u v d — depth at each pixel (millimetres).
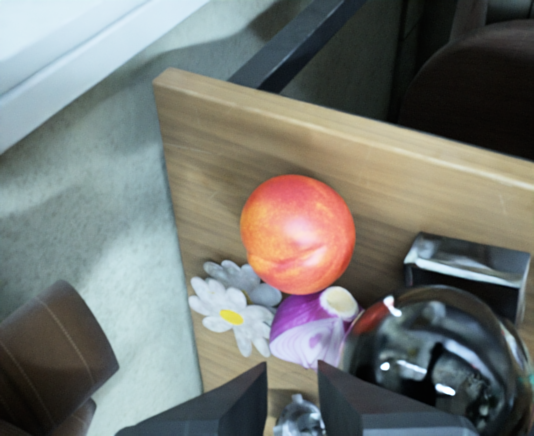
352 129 355
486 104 631
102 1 369
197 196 451
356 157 358
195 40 481
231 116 386
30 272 394
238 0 520
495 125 641
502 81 607
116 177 444
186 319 618
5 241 366
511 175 322
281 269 350
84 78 369
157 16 413
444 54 619
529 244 337
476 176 327
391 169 351
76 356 278
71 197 407
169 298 572
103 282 469
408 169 345
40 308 282
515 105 617
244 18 538
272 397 582
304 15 515
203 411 168
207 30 492
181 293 591
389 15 921
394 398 172
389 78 1030
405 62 1056
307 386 539
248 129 386
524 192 319
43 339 274
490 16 1013
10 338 272
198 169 432
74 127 389
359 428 161
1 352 267
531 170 324
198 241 485
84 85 370
